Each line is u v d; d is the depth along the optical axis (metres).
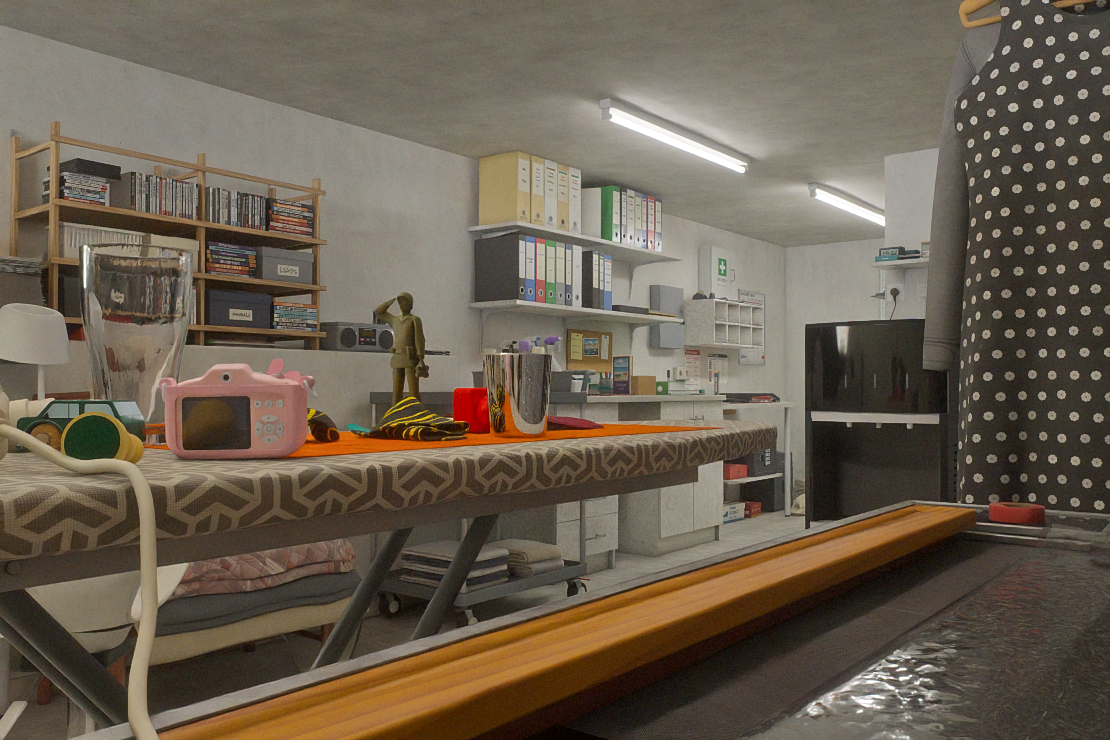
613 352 5.625
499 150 4.497
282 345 3.769
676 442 0.916
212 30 2.990
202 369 3.096
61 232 2.793
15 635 0.622
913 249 4.472
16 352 2.143
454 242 4.555
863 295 7.180
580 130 4.143
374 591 0.896
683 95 3.642
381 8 2.813
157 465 0.583
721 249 6.481
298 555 2.694
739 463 6.325
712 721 0.514
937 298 1.652
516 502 0.843
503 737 0.465
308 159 3.877
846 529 0.944
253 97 3.673
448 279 4.520
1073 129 1.418
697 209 5.973
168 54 3.208
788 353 7.555
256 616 2.539
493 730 0.459
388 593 3.724
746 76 3.418
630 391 5.111
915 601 0.805
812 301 7.435
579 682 0.497
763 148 4.446
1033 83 1.458
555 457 0.756
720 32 2.995
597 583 4.279
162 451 0.704
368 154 4.132
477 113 3.890
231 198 3.220
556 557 3.803
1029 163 1.460
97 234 2.854
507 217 4.509
